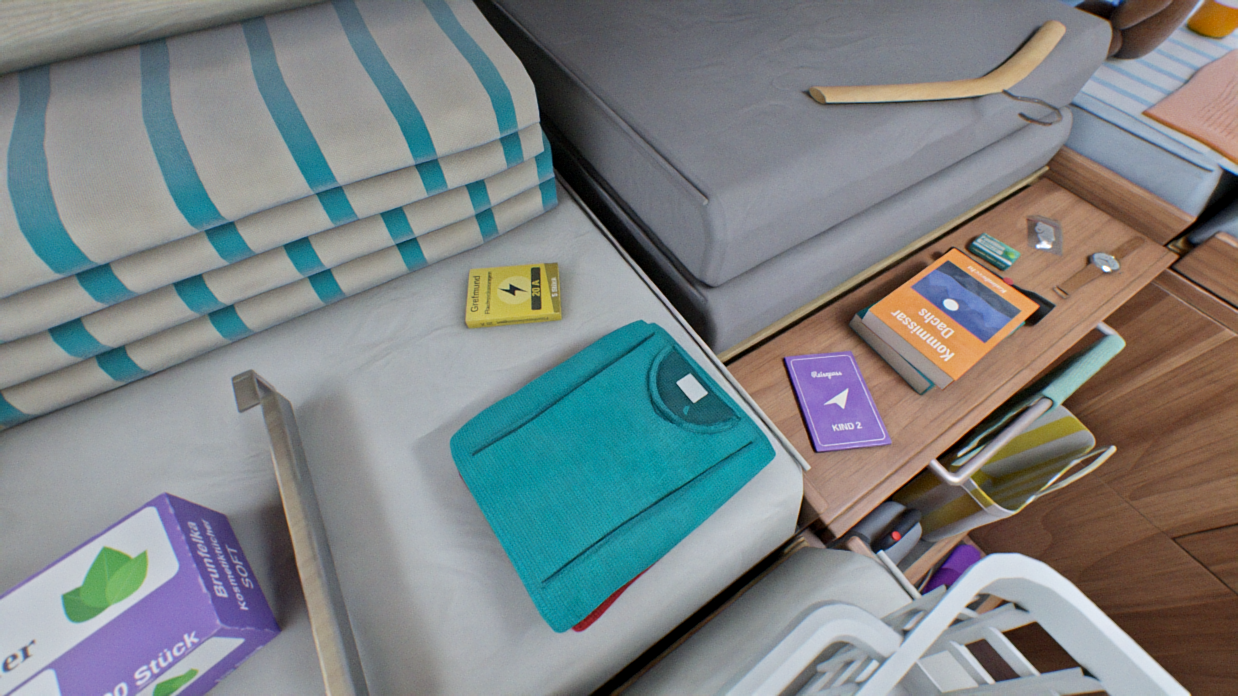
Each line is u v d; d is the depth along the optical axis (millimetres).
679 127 503
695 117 514
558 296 499
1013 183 780
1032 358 620
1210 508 845
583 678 374
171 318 413
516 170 516
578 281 530
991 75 560
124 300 388
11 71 401
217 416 430
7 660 276
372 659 332
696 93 541
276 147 388
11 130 381
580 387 410
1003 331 579
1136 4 746
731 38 618
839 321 645
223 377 452
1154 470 894
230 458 409
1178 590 951
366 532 378
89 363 414
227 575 328
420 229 485
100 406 433
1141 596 1019
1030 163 750
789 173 473
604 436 385
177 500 337
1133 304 811
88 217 347
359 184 430
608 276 535
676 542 350
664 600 379
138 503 386
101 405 433
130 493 391
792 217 500
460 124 435
